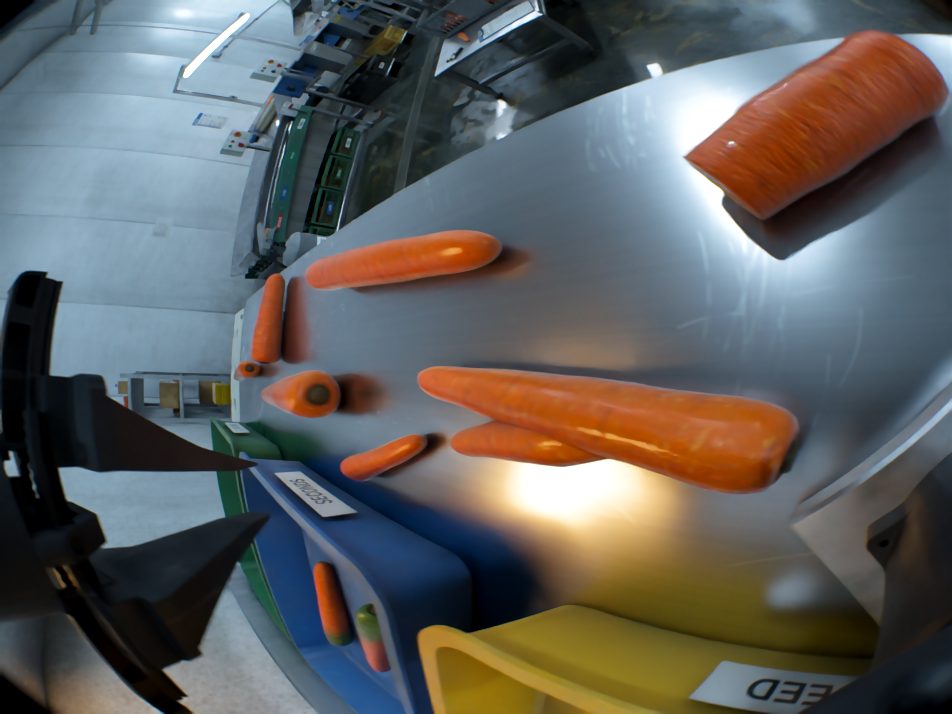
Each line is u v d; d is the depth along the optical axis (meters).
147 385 3.096
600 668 0.073
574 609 0.119
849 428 0.076
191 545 0.087
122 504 0.743
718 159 0.078
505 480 0.164
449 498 0.190
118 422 0.064
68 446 0.058
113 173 2.585
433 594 0.149
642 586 0.111
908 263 0.065
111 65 1.857
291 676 0.264
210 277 3.589
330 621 0.276
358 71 2.669
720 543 0.096
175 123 2.937
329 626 0.275
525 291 0.164
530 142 0.166
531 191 0.164
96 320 2.715
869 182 0.069
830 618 0.059
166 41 2.240
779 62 0.076
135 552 0.074
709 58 0.806
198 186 3.359
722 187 0.086
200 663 0.239
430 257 0.175
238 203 3.727
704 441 0.080
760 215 0.085
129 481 0.946
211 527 0.105
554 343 0.151
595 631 0.099
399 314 0.233
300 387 0.260
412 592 0.142
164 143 2.926
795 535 0.080
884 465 0.057
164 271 3.224
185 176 3.223
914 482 0.050
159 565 0.069
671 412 0.092
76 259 2.488
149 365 3.126
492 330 0.176
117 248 2.817
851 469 0.074
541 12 0.866
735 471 0.073
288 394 0.260
